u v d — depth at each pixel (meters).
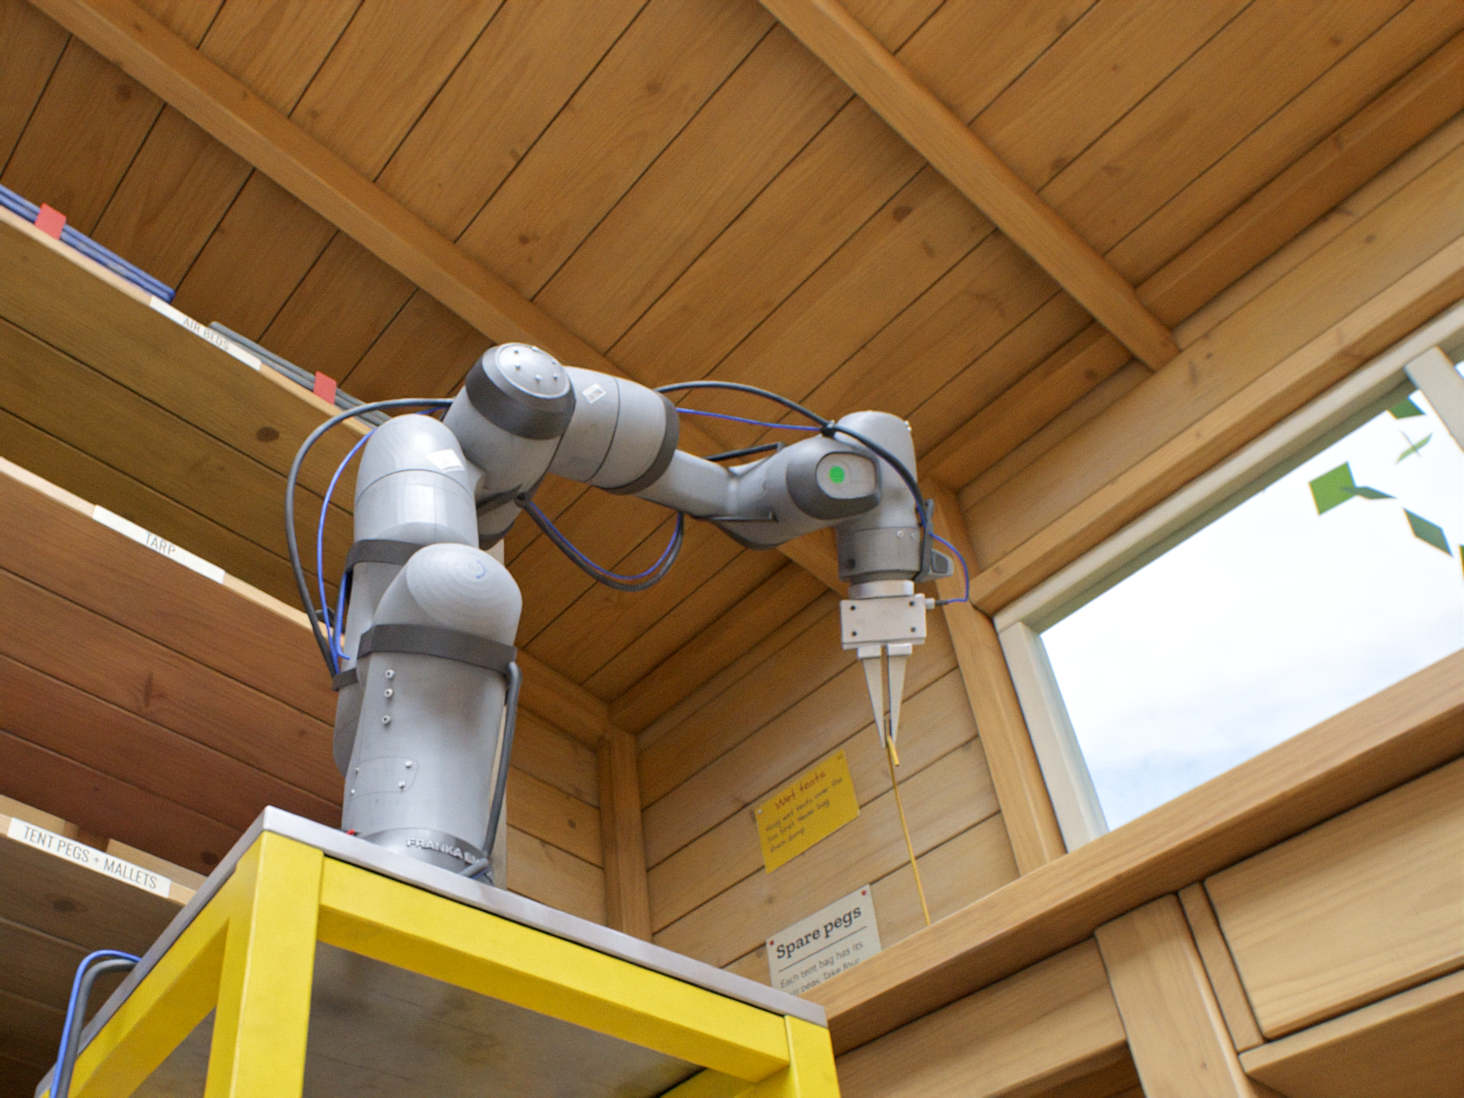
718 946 2.341
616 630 2.649
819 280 2.091
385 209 2.027
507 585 1.046
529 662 2.701
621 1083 0.919
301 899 0.697
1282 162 1.900
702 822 2.507
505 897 0.771
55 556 1.450
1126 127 1.886
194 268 2.180
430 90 1.942
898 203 1.994
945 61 1.848
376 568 1.171
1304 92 1.832
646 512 2.439
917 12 1.808
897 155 1.944
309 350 2.267
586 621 2.640
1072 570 1.985
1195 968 0.958
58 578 1.475
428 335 2.225
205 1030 0.878
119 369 1.717
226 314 2.234
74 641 1.549
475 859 0.970
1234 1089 0.903
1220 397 1.927
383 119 1.979
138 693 1.614
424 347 2.242
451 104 1.954
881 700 1.531
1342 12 1.759
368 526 1.189
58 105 2.011
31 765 1.723
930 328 2.130
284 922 0.683
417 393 2.307
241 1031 0.637
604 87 1.916
